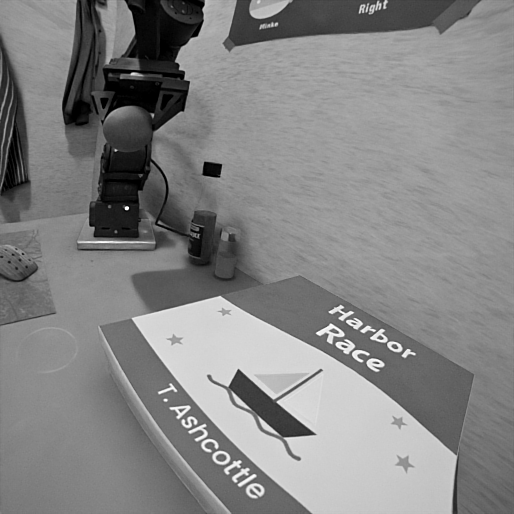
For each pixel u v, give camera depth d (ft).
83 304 1.044
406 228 1.075
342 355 0.806
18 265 1.047
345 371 0.739
